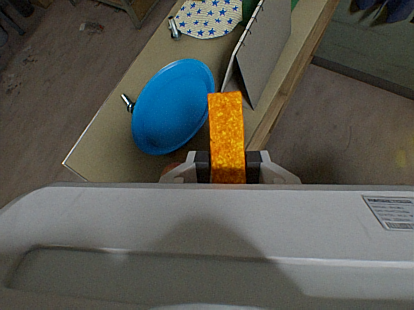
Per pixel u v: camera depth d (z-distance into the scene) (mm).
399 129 1175
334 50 1198
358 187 88
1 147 1640
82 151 416
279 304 55
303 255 64
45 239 76
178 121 393
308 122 1275
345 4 958
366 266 62
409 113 1187
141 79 436
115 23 1771
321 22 872
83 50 1754
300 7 416
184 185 98
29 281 65
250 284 60
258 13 271
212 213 82
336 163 1188
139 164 388
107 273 66
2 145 1644
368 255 63
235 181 125
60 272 67
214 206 85
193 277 63
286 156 1246
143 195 93
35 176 1514
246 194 89
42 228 81
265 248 67
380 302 54
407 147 1144
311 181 1187
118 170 392
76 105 1615
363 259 62
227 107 123
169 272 65
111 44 1715
